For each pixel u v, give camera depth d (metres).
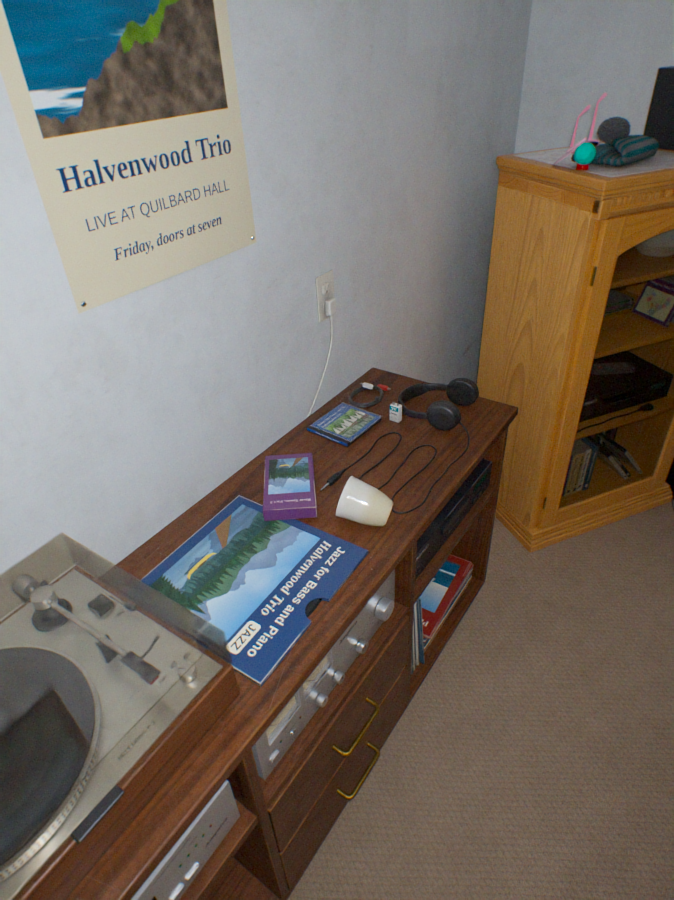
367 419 1.420
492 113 1.887
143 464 1.107
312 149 1.229
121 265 0.936
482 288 2.287
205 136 0.994
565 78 1.931
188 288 1.067
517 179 1.605
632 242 1.463
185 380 1.130
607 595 1.845
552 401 1.707
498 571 1.949
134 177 0.908
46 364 0.884
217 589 1.005
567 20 1.851
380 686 1.253
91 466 1.009
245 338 1.236
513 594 1.867
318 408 1.560
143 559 1.082
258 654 0.894
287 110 1.136
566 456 1.829
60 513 0.986
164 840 0.698
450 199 1.827
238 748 0.784
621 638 1.715
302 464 1.251
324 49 1.169
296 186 1.223
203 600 0.987
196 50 0.931
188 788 0.745
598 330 1.584
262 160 1.121
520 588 1.885
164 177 0.951
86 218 0.864
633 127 1.890
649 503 2.141
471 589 1.779
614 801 1.358
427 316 1.948
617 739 1.475
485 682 1.621
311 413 1.539
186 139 0.965
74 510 1.008
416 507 1.158
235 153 1.060
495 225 1.747
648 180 1.357
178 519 1.169
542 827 1.322
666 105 1.545
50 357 0.886
